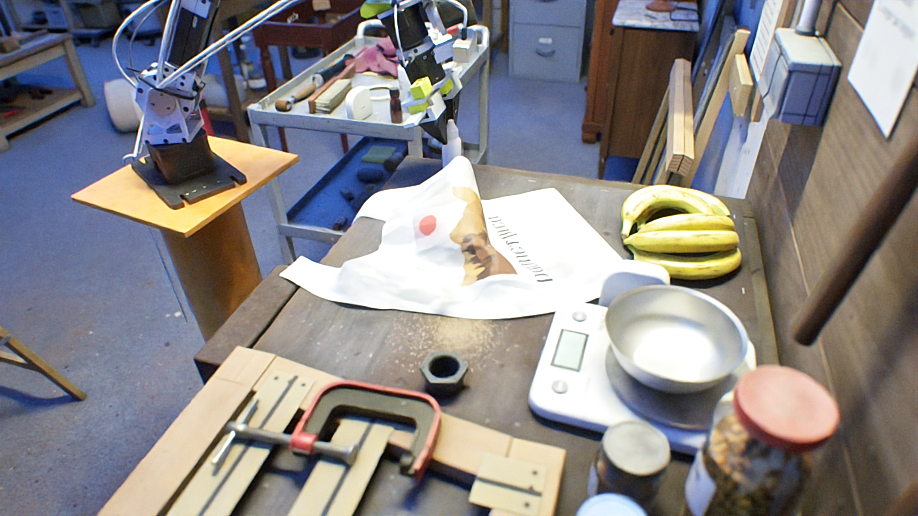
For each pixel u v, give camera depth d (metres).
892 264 0.431
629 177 2.774
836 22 0.651
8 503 1.465
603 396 0.576
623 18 2.238
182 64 0.847
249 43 4.717
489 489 0.498
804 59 0.621
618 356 0.561
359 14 2.681
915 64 0.435
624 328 0.615
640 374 0.541
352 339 0.682
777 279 0.734
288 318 0.715
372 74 1.673
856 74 0.558
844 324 0.503
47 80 4.176
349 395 0.569
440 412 0.594
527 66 3.826
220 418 0.565
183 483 0.513
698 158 1.445
